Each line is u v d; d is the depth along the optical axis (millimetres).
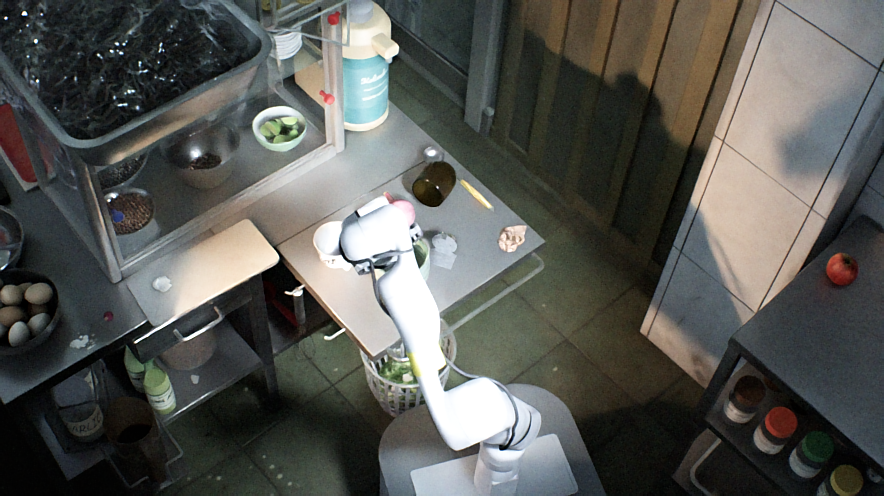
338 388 2622
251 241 2073
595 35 2603
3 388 1820
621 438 2572
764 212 2167
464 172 2244
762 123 2038
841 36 1768
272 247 2067
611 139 2779
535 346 2743
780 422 1993
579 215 3056
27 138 1995
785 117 1979
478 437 1491
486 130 3220
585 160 2923
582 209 3040
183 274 2009
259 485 2431
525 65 2915
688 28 2334
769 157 2071
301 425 2545
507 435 1644
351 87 2199
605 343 2761
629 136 2687
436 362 1489
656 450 2554
